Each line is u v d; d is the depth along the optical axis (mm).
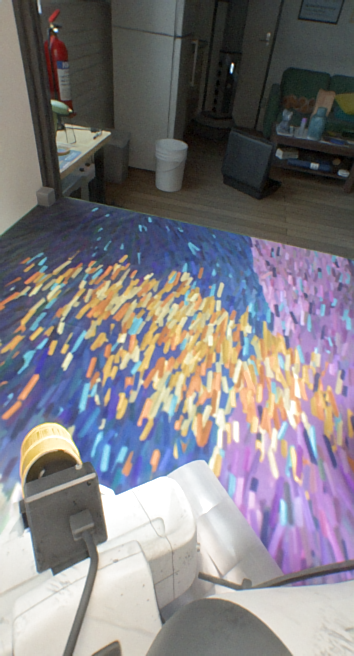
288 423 550
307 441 530
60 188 999
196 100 4926
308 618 117
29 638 145
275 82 4808
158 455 489
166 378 587
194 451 499
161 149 3041
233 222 2969
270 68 4724
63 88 2236
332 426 554
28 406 521
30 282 726
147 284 764
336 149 3506
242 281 812
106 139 1722
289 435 534
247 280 817
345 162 3980
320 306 777
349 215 3350
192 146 4319
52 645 148
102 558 170
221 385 589
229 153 3309
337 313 766
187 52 3112
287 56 4610
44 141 893
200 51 4459
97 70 2972
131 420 523
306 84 4501
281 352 661
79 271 771
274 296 784
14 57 766
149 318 688
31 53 776
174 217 2915
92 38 2780
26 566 240
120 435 504
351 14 4254
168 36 2798
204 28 4611
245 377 607
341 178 3699
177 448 500
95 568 161
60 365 582
